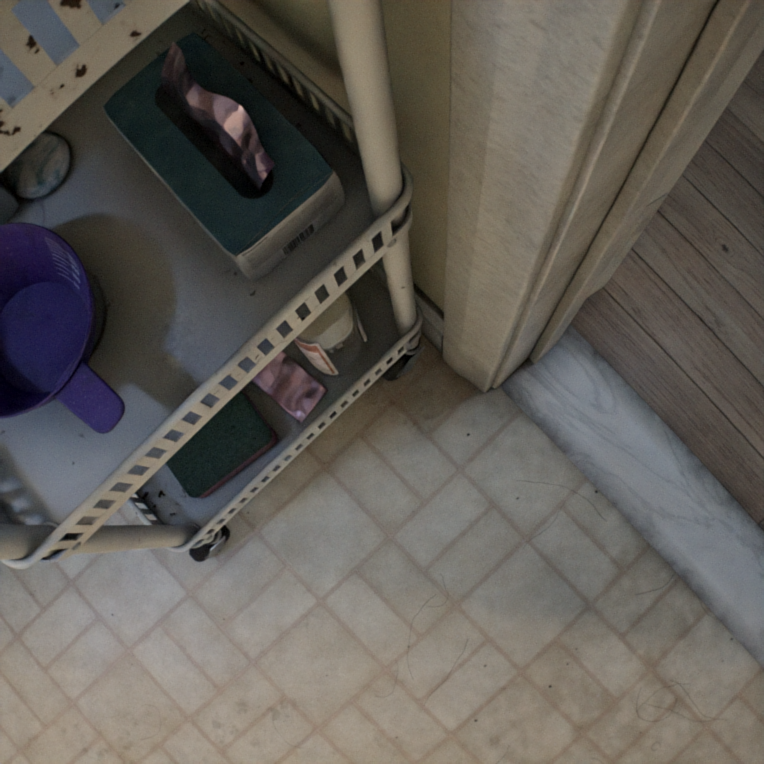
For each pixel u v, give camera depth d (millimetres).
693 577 877
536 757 865
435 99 409
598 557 892
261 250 465
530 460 913
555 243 432
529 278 482
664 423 905
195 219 479
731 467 892
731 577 870
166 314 504
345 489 925
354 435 933
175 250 509
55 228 519
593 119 286
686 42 274
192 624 917
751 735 845
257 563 921
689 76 305
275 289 500
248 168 444
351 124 461
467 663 887
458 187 431
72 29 172
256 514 929
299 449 788
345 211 504
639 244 937
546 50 257
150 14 188
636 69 251
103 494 445
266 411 807
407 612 901
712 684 859
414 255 735
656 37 237
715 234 931
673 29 245
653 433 902
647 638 874
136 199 517
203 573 925
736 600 866
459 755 873
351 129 463
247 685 903
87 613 929
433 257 683
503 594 895
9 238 472
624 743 858
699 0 239
